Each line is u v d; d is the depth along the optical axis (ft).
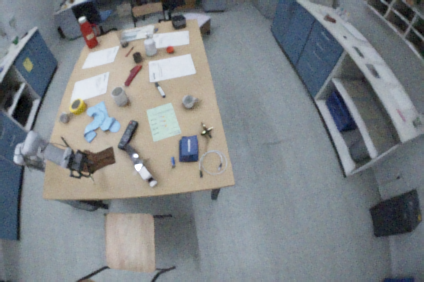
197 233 4.565
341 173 5.287
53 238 4.095
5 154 4.031
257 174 5.347
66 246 4.049
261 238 4.477
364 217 4.490
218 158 2.935
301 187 5.128
